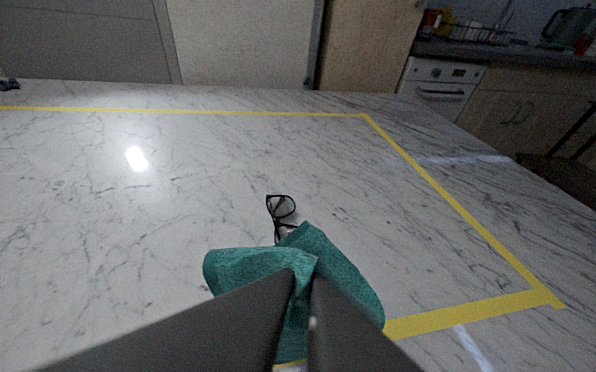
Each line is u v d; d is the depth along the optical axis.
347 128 0.679
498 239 0.396
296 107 0.765
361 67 1.049
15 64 1.255
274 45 0.895
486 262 0.355
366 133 0.667
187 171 0.449
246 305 0.056
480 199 0.479
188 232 0.341
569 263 0.371
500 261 0.360
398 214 0.418
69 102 0.622
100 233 0.324
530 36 1.696
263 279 0.080
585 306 0.315
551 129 1.557
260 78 0.964
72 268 0.283
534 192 0.520
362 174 0.504
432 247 0.367
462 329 0.275
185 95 0.745
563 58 1.175
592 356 0.267
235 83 0.958
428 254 0.355
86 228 0.328
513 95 1.313
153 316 0.252
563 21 1.491
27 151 0.445
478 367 0.247
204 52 0.867
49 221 0.330
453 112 1.309
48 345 0.223
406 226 0.397
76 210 0.350
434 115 0.845
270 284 0.076
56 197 0.365
